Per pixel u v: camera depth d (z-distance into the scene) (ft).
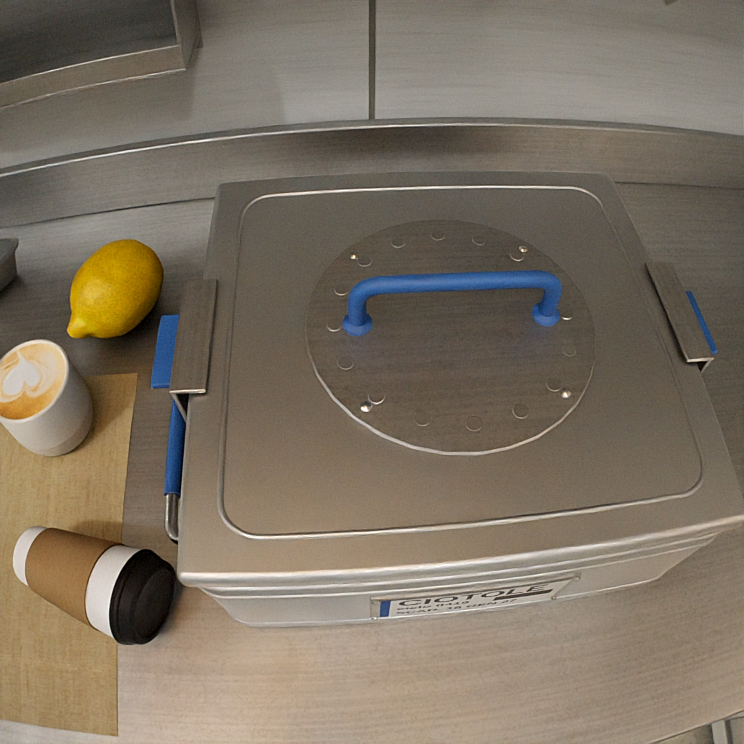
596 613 1.225
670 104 1.836
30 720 1.043
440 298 1.174
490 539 0.910
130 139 1.809
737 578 1.244
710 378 1.584
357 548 0.904
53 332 1.676
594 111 1.869
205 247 1.864
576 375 1.073
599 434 1.013
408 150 1.917
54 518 1.342
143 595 1.094
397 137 1.871
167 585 1.191
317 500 0.949
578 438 1.009
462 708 1.116
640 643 1.176
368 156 1.925
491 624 1.223
